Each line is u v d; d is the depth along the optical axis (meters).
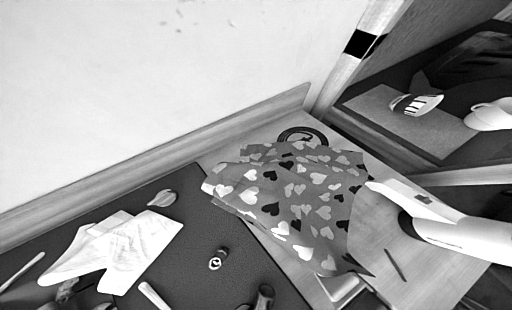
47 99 0.138
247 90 0.272
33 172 0.195
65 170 0.219
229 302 0.235
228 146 0.395
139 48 0.140
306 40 0.239
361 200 0.314
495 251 0.170
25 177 0.196
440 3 0.345
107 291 0.231
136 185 0.340
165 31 0.139
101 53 0.130
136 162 0.266
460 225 0.202
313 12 0.202
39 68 0.119
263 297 0.203
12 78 0.116
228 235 0.282
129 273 0.241
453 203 1.037
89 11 0.108
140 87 0.171
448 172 0.331
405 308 0.233
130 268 0.242
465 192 1.070
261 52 0.215
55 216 0.283
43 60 0.117
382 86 0.508
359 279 0.194
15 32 0.100
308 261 0.226
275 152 0.359
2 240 0.264
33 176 0.201
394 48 0.436
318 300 0.241
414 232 0.258
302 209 0.286
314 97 0.462
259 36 0.192
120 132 0.210
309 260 0.225
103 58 0.133
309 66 0.306
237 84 0.246
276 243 0.282
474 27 0.686
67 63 0.125
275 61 0.245
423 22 0.385
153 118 0.219
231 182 0.242
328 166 0.308
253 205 0.221
